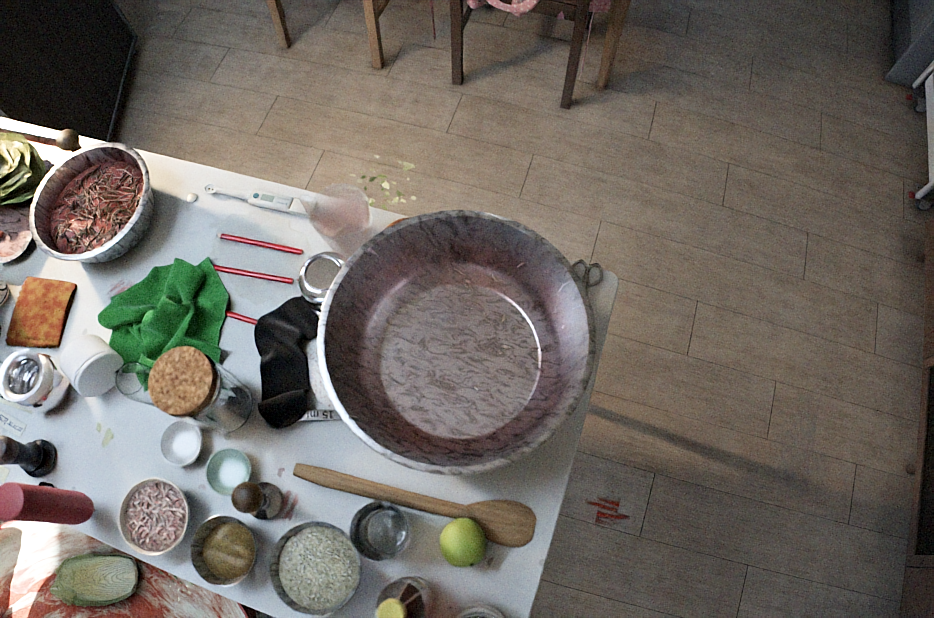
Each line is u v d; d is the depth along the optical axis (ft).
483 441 3.075
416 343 3.294
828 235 6.224
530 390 3.199
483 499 3.018
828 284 6.025
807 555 5.104
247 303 3.395
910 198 6.393
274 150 6.650
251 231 3.554
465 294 3.388
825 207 6.345
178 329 3.204
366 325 3.243
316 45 7.195
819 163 6.548
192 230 3.565
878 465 5.367
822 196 6.394
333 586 2.739
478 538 2.773
